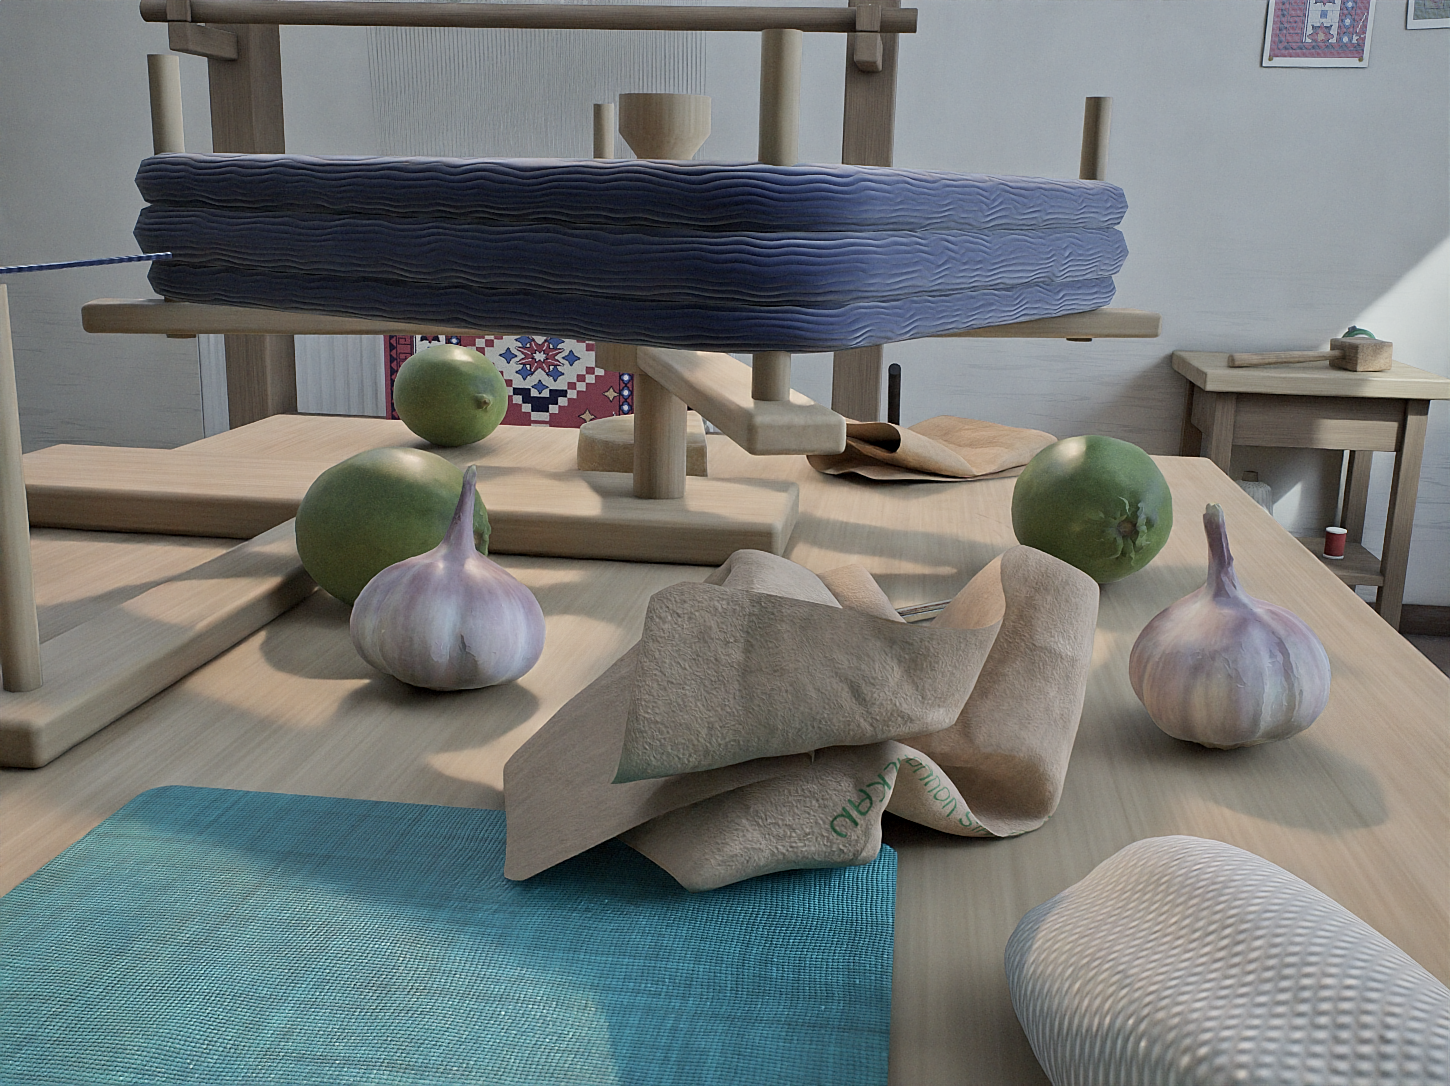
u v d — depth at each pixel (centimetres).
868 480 79.9
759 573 33.9
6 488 38.5
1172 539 67.7
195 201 54.1
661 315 43.7
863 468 79.1
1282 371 282.4
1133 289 317.1
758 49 315.9
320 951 28.9
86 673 41.5
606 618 52.9
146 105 336.7
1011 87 310.9
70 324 351.5
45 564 58.3
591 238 44.3
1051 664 35.6
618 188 43.4
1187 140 308.7
